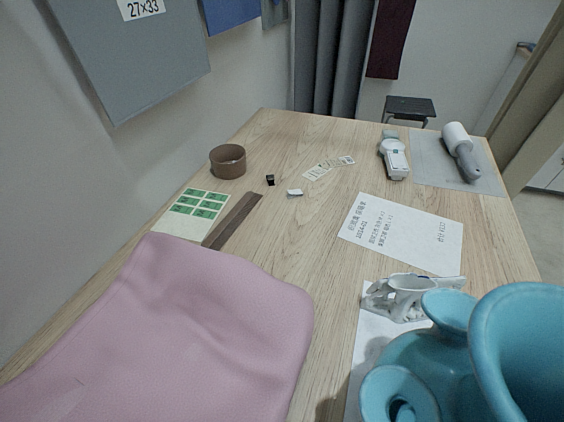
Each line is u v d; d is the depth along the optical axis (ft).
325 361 1.104
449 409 0.565
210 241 1.572
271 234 1.618
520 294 0.456
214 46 1.986
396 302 1.123
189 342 1.124
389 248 1.519
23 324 1.169
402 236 1.582
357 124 2.641
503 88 5.375
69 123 1.158
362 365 1.088
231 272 1.117
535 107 3.331
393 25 5.448
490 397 0.349
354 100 3.919
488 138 4.021
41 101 1.043
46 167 1.113
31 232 1.116
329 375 1.067
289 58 3.556
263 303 1.050
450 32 5.375
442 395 0.586
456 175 2.000
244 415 0.887
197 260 1.200
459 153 2.064
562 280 4.311
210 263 1.169
